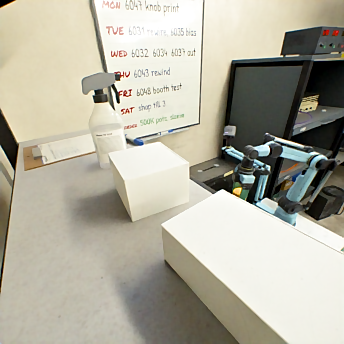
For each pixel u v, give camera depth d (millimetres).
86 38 1042
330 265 182
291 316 148
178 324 207
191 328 203
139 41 1173
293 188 933
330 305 153
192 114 1625
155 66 1289
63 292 243
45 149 679
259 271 180
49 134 1143
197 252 202
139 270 264
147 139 1443
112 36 1089
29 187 469
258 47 1713
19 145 744
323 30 1110
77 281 255
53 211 384
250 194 1912
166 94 1419
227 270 183
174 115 1534
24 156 636
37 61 977
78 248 301
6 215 785
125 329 205
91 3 986
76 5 965
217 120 1831
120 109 1288
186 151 1790
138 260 277
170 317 213
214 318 210
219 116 1823
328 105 1997
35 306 230
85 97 1160
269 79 1404
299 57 1196
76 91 1122
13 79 958
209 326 204
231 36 1518
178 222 241
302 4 1773
